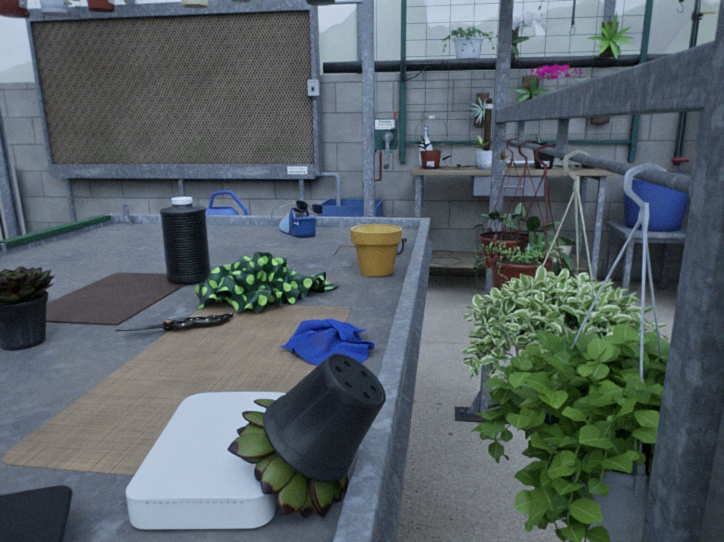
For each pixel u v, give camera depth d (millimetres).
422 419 2048
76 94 3934
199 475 493
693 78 355
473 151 3742
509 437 497
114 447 604
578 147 3639
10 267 1407
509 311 768
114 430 638
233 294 1027
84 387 748
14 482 548
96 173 4030
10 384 759
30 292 856
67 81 3920
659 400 457
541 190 3183
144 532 478
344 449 469
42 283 899
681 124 3504
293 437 463
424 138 3359
